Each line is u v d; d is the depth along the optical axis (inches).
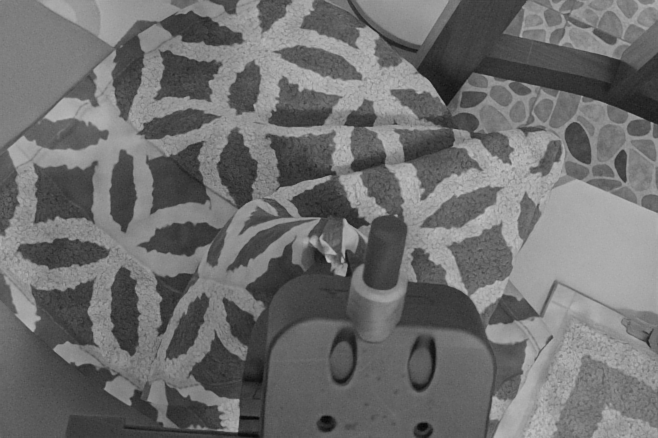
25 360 20.57
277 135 20.28
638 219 22.48
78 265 20.45
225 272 17.82
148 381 19.46
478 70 30.17
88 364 20.14
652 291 22.31
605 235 22.35
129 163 20.96
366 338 9.66
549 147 20.62
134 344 20.04
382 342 9.69
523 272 22.04
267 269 17.00
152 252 20.28
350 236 16.74
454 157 20.18
